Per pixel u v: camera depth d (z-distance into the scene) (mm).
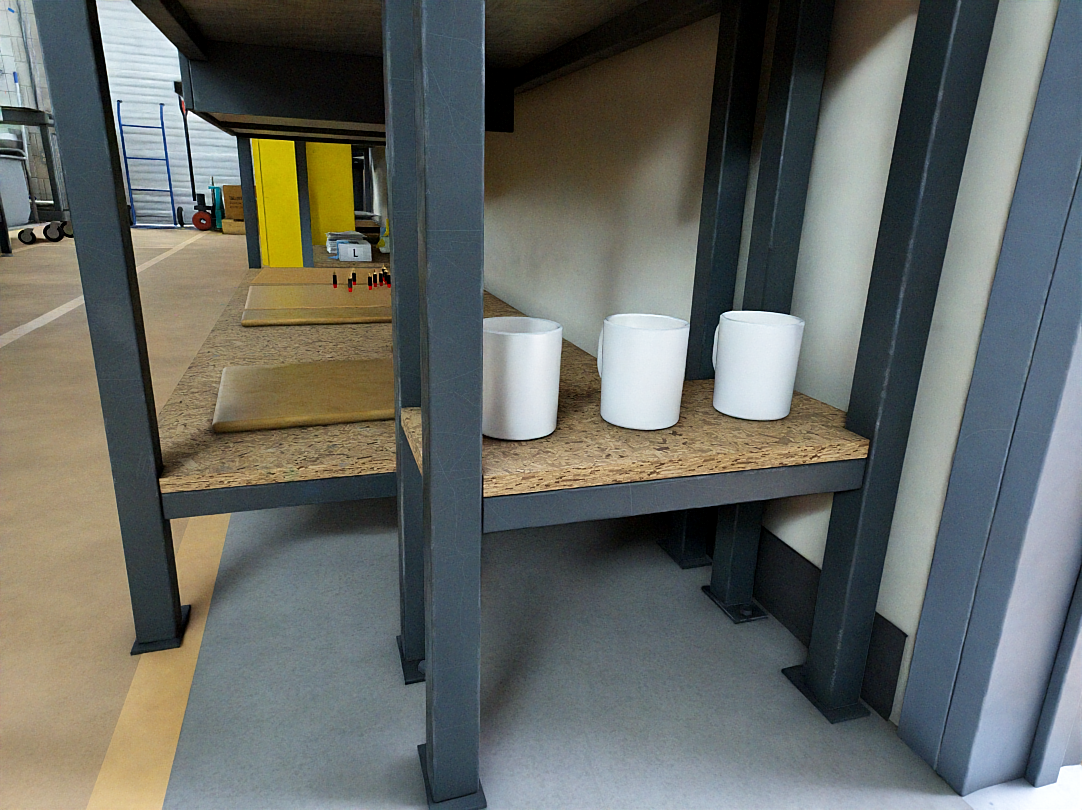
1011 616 584
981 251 593
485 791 619
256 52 1459
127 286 686
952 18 542
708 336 907
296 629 830
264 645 801
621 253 1268
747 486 612
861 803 623
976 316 601
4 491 1163
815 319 789
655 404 632
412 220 639
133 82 6839
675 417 651
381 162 5083
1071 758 670
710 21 956
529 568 978
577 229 1468
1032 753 644
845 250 740
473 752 596
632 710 719
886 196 609
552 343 589
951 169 578
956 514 618
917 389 636
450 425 505
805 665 781
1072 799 635
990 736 622
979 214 593
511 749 665
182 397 1022
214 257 4582
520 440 607
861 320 724
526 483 543
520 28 1206
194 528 1058
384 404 970
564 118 1503
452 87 441
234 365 1206
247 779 625
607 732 689
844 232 740
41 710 699
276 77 1482
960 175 583
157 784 617
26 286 3164
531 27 1196
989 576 592
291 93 1498
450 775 595
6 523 1060
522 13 1103
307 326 1548
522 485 542
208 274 3784
